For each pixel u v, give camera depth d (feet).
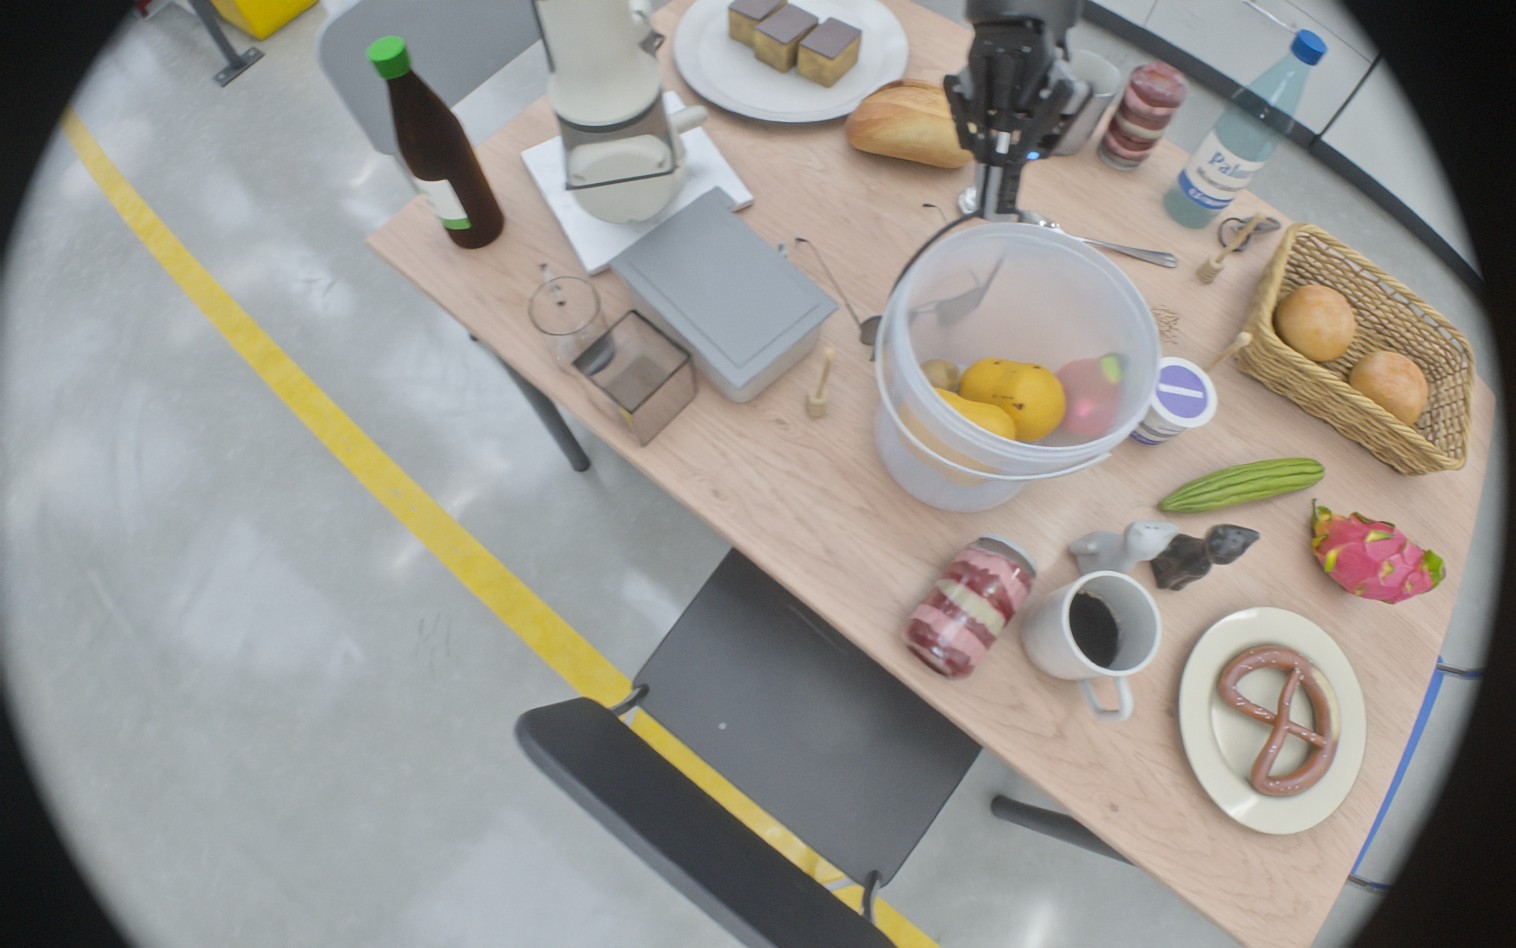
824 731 2.702
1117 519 2.012
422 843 3.867
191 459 4.762
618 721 2.257
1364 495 2.025
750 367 1.964
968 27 6.264
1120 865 3.768
